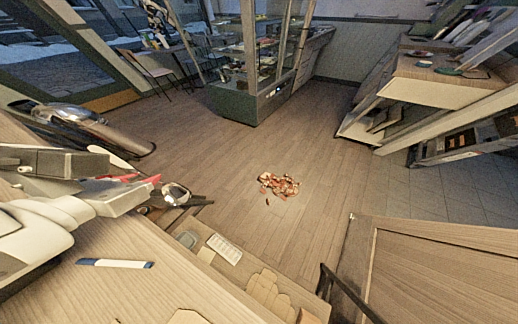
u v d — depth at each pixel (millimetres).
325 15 1865
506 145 769
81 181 157
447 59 899
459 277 403
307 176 1245
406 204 1074
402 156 1400
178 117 1869
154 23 1551
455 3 1241
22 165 90
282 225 976
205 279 202
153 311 182
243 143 1531
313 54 1851
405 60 913
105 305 185
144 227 249
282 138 1584
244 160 1370
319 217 1011
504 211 1037
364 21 1752
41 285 198
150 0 1308
